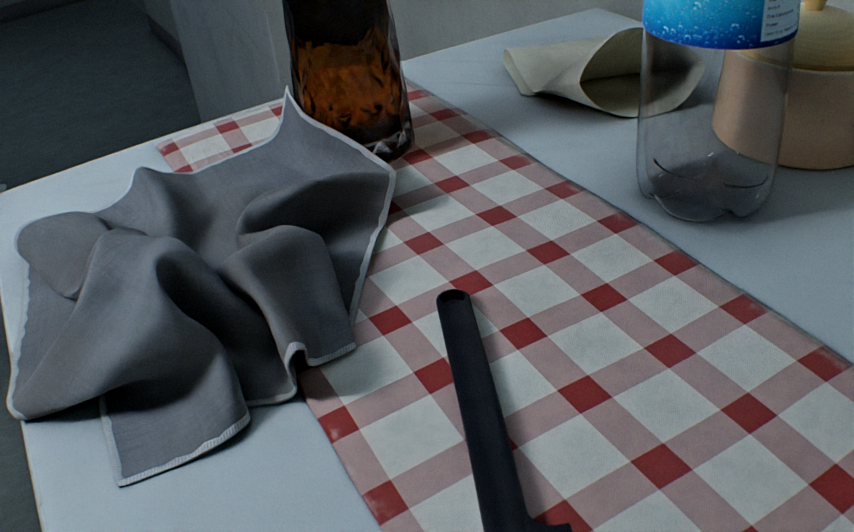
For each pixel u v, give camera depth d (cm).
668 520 27.9
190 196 50.8
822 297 37.7
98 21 380.0
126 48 332.2
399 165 52.9
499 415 32.2
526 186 48.7
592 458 30.7
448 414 33.5
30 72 322.7
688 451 30.4
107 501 31.3
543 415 32.9
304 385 36.0
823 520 27.0
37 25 392.5
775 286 38.8
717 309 37.2
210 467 32.5
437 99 61.4
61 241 45.2
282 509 30.4
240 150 57.5
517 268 41.8
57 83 304.4
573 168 50.8
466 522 28.8
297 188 43.9
